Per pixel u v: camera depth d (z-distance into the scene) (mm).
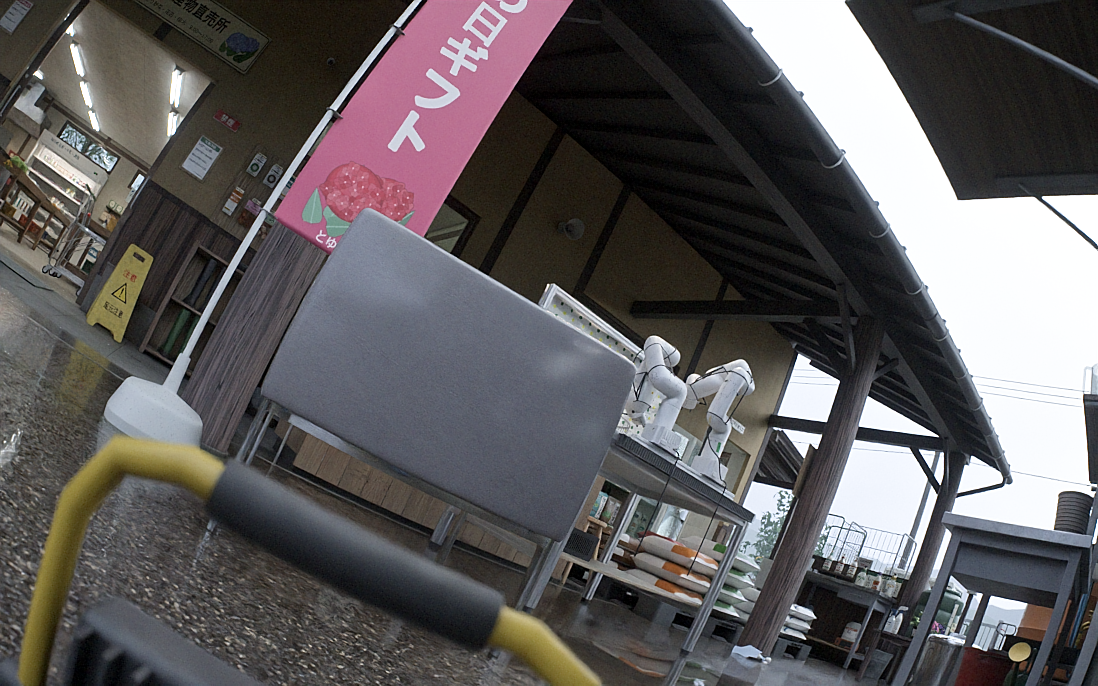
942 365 4756
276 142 4631
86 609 179
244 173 4490
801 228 3845
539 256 6101
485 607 210
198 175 4278
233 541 1114
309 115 4768
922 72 465
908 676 1522
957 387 4912
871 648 4205
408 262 1253
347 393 1185
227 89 4341
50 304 2801
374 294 1218
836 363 4534
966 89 449
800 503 4100
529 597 2081
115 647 173
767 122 3366
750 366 7959
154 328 3851
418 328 1245
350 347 1192
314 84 4763
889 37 452
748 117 3476
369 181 1904
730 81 3209
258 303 1998
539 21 2219
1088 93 354
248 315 1981
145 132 8751
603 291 6553
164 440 1443
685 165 5034
